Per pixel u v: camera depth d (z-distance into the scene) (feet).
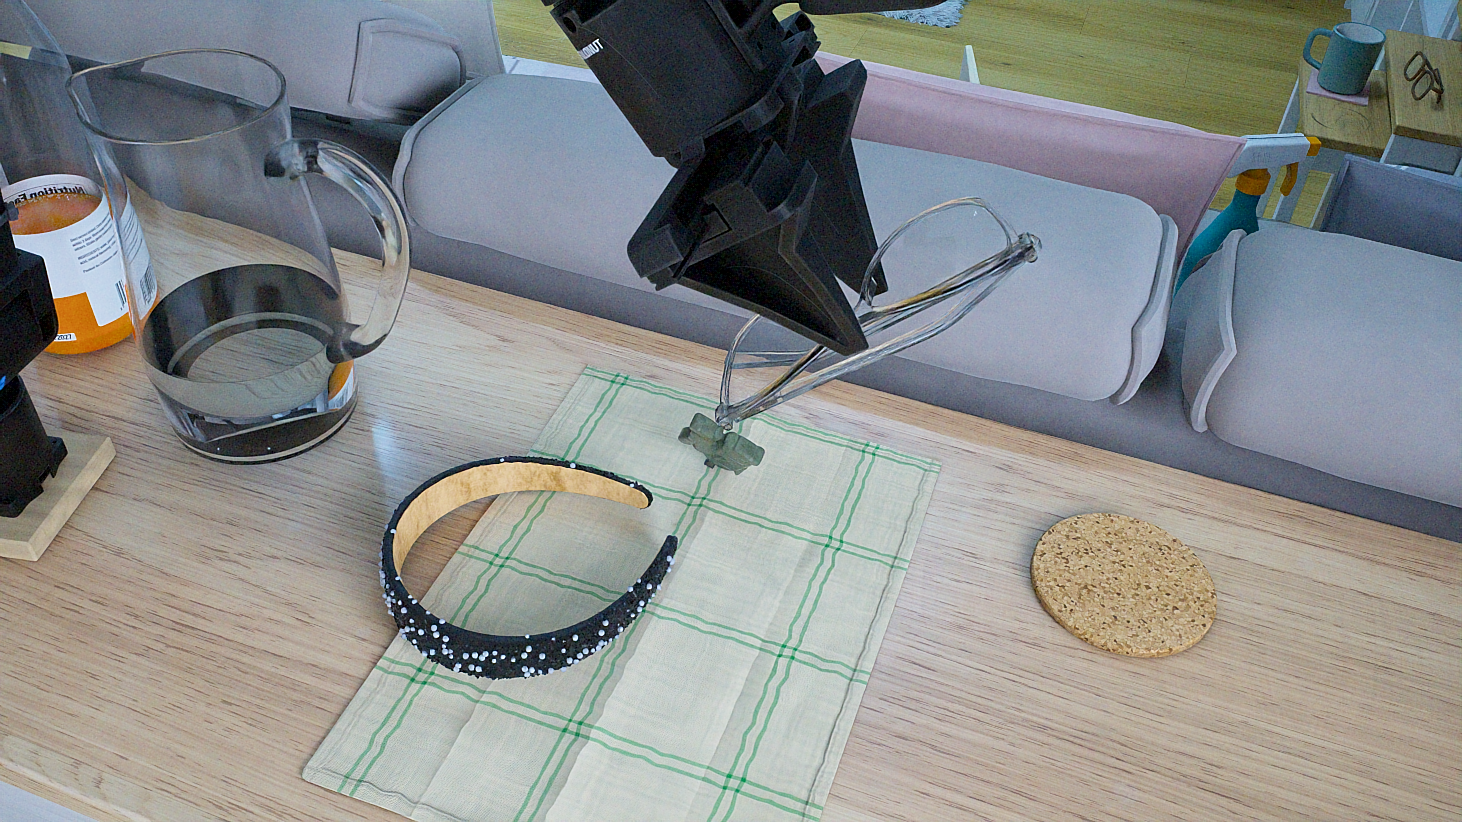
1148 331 2.452
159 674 2.005
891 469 2.430
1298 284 2.442
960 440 2.508
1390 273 2.453
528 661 1.982
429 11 3.916
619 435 2.466
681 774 1.903
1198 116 9.206
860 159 2.731
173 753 1.898
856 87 1.447
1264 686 2.080
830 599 2.175
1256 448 2.464
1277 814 1.899
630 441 2.457
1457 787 1.947
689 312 2.901
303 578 2.167
